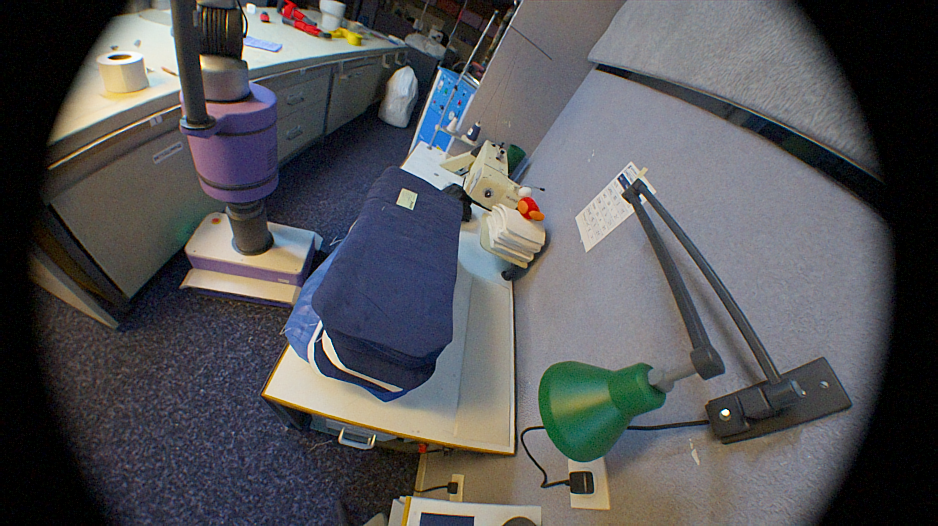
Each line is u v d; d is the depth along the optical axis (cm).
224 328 102.3
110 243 64.3
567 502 38.6
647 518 26.4
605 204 61.5
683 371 17.7
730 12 31.0
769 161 27.0
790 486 15.2
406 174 65.2
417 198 61.0
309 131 184.7
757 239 27.0
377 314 38.7
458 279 80.1
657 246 28.1
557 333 61.5
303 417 89.9
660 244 27.9
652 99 55.4
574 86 103.1
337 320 35.3
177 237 98.3
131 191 66.8
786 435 17.5
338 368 41.1
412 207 57.8
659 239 29.0
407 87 267.4
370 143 253.6
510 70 102.0
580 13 81.4
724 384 25.7
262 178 79.5
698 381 28.9
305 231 127.5
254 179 76.8
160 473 61.5
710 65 34.3
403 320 40.0
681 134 44.3
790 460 16.2
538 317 71.9
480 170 85.6
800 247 21.7
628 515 28.7
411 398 52.4
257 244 105.0
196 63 39.5
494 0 532.6
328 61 155.1
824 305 18.0
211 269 101.0
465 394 58.2
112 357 70.8
